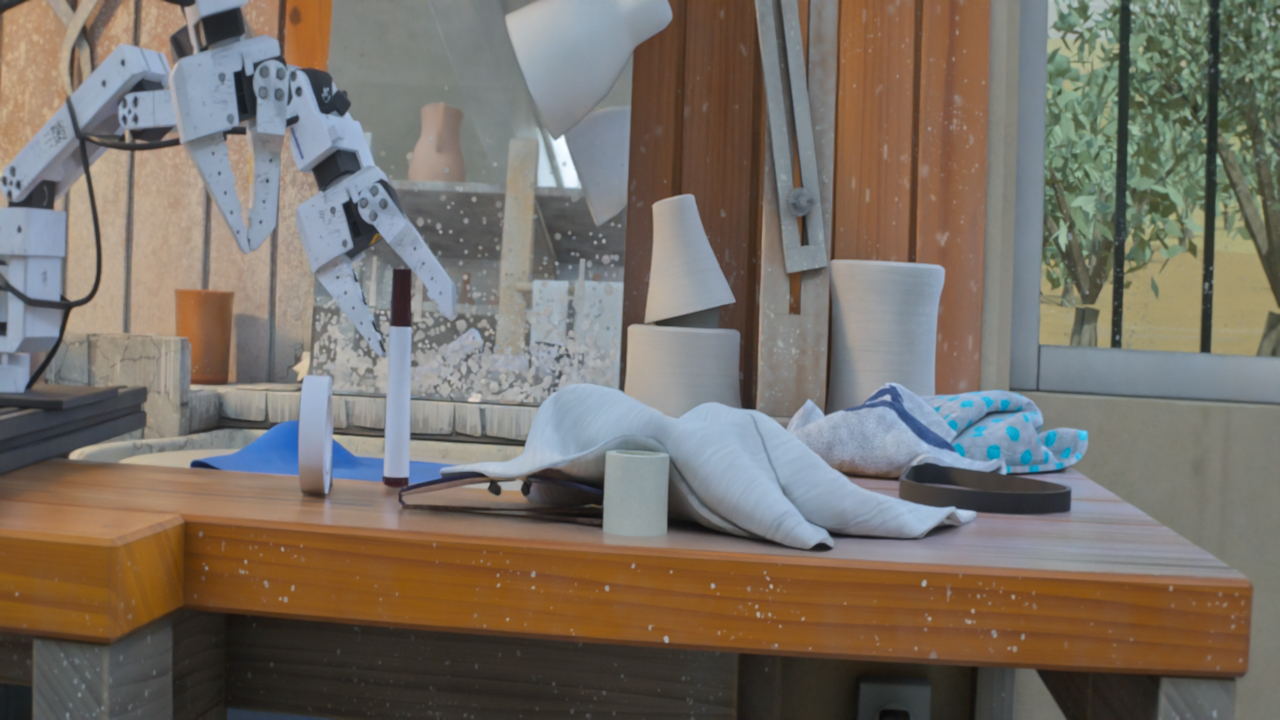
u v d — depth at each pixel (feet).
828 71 5.849
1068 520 3.901
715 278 6.016
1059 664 3.133
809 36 5.843
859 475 4.700
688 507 3.444
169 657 3.273
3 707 5.893
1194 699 3.121
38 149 4.122
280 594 3.280
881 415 4.684
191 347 6.475
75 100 4.085
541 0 5.603
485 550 3.237
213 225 6.752
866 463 4.648
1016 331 6.740
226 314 6.527
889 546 3.360
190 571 3.298
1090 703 3.896
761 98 6.524
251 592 3.286
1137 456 6.446
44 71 6.811
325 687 3.991
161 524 3.179
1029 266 6.729
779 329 5.869
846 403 6.056
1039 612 3.134
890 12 6.462
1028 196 6.722
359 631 3.979
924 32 6.450
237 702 4.015
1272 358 6.640
